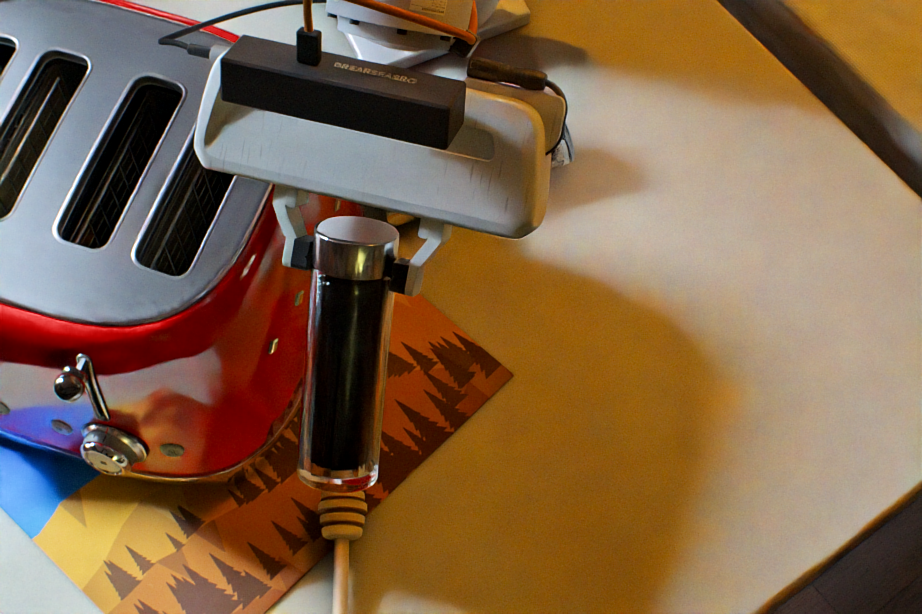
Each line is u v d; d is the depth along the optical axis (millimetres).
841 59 1391
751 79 1393
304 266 972
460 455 1246
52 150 1128
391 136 868
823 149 1360
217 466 1202
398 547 1214
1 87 1156
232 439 1182
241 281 1100
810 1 1420
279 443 1250
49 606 1199
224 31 1183
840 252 1317
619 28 1419
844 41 1399
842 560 1983
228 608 1194
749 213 1335
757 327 1289
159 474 1206
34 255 1096
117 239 1098
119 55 1166
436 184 935
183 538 1218
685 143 1365
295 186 957
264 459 1245
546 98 927
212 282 1090
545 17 1425
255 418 1182
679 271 1312
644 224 1332
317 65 873
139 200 1111
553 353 1282
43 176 1119
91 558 1212
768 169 1353
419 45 920
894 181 1345
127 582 1204
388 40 915
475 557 1210
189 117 1140
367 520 1224
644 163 1358
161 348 1082
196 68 1161
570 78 1397
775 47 1482
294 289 1159
